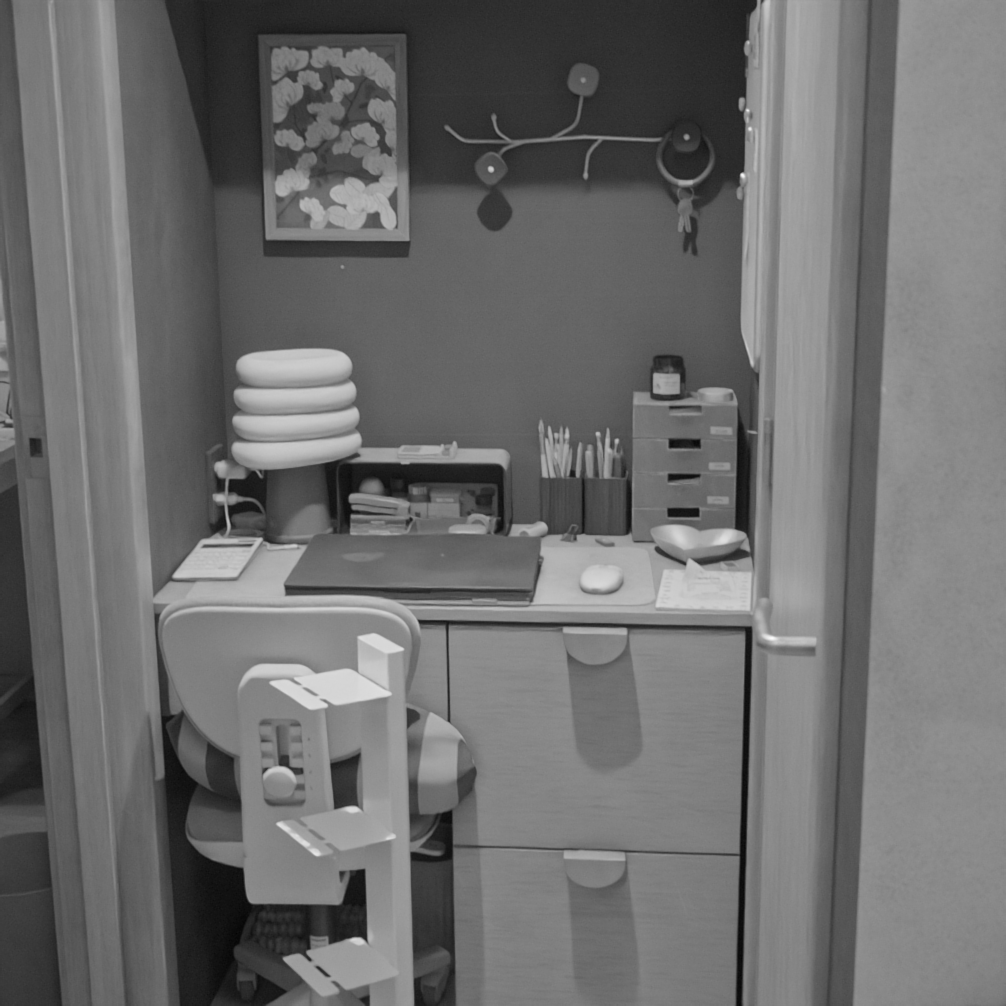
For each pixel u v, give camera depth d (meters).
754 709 2.275
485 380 2.784
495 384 2.784
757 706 2.273
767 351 2.152
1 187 2.216
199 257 2.671
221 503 2.763
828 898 1.363
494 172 2.644
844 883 1.269
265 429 2.621
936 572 1.116
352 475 2.837
